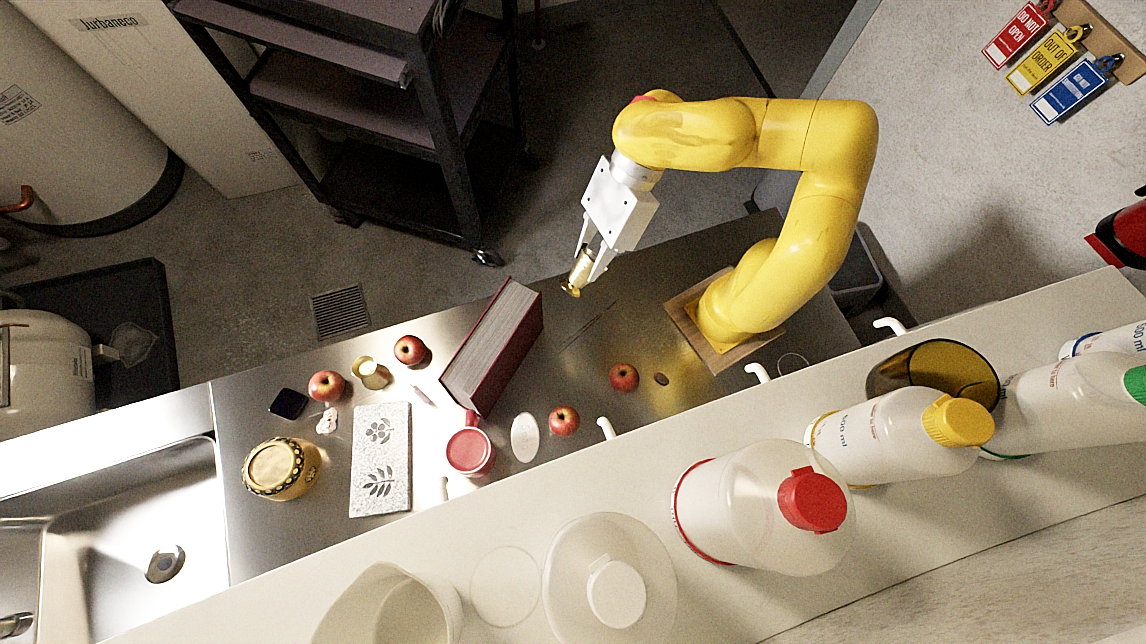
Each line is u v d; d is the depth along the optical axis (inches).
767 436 21.28
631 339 42.72
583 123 95.87
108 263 81.88
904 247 76.56
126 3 59.44
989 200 63.69
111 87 66.38
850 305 79.03
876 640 15.73
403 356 39.19
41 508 40.60
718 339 41.88
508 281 36.49
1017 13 54.68
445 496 25.75
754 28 105.90
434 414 39.84
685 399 41.03
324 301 80.88
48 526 42.61
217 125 74.45
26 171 70.74
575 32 103.91
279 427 39.11
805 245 24.58
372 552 19.19
